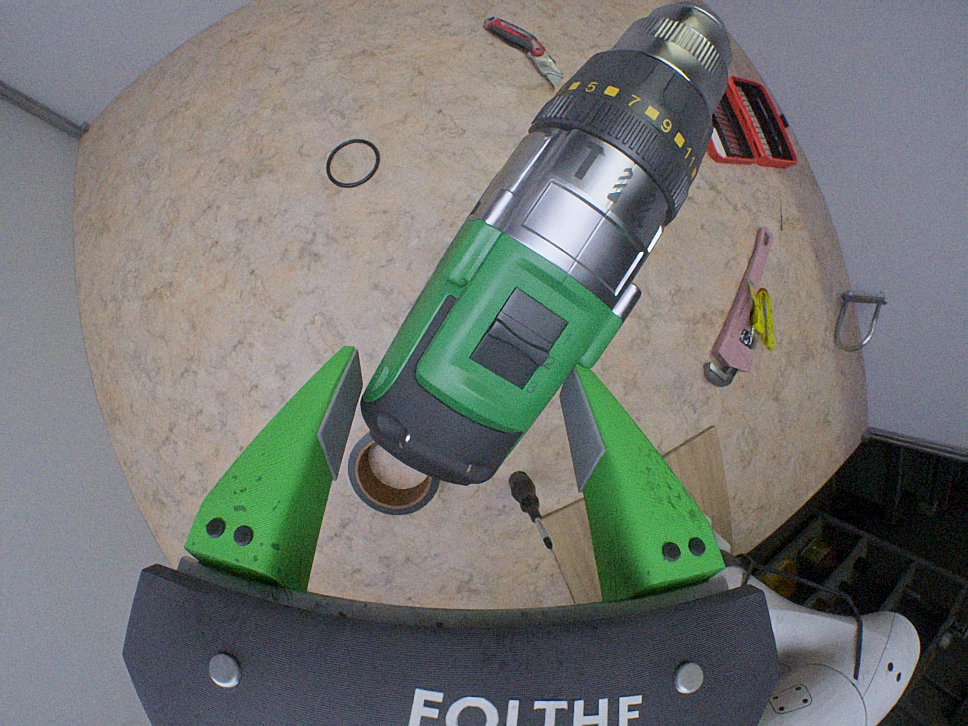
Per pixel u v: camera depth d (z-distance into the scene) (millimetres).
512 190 90
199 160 364
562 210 81
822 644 133
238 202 374
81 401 326
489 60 387
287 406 85
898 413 376
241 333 383
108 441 362
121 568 283
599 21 394
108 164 344
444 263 102
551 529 408
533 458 413
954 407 229
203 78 353
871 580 889
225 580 52
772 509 449
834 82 274
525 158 89
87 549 239
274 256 382
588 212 80
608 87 77
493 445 103
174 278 371
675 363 421
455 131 390
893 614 103
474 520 412
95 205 346
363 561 405
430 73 383
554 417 412
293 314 387
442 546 410
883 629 97
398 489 402
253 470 67
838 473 1401
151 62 325
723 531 430
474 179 394
